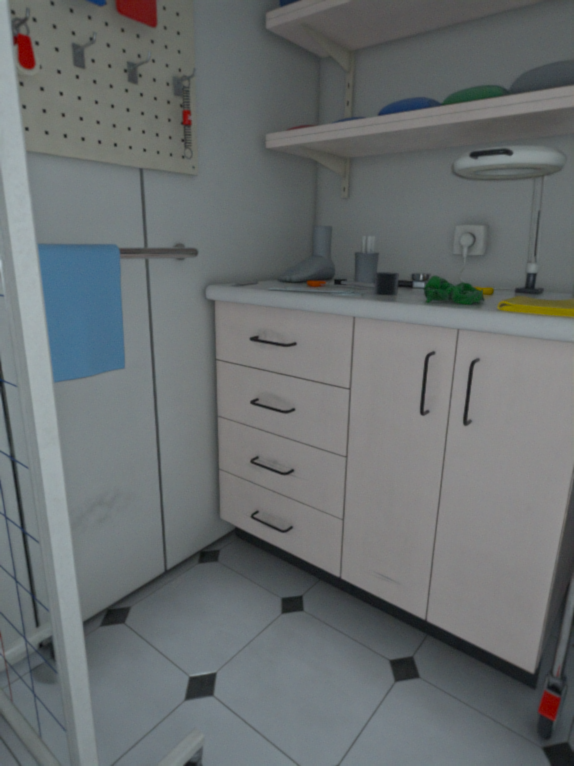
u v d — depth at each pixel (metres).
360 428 1.165
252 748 0.964
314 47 1.468
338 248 1.675
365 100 1.509
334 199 1.646
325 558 1.322
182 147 1.210
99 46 1.009
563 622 0.954
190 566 1.499
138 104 1.099
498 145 1.307
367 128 1.221
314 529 1.326
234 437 1.452
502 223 1.340
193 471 1.465
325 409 1.218
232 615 1.305
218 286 1.340
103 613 1.306
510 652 1.042
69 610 0.600
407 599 1.181
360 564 1.250
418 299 1.084
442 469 1.058
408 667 1.153
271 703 1.058
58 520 0.566
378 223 1.565
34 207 0.981
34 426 0.531
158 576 1.452
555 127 1.124
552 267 1.286
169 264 1.262
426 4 1.194
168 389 1.334
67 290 0.970
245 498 1.478
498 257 1.364
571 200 1.230
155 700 1.061
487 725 1.017
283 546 1.416
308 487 1.308
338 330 1.147
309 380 1.236
